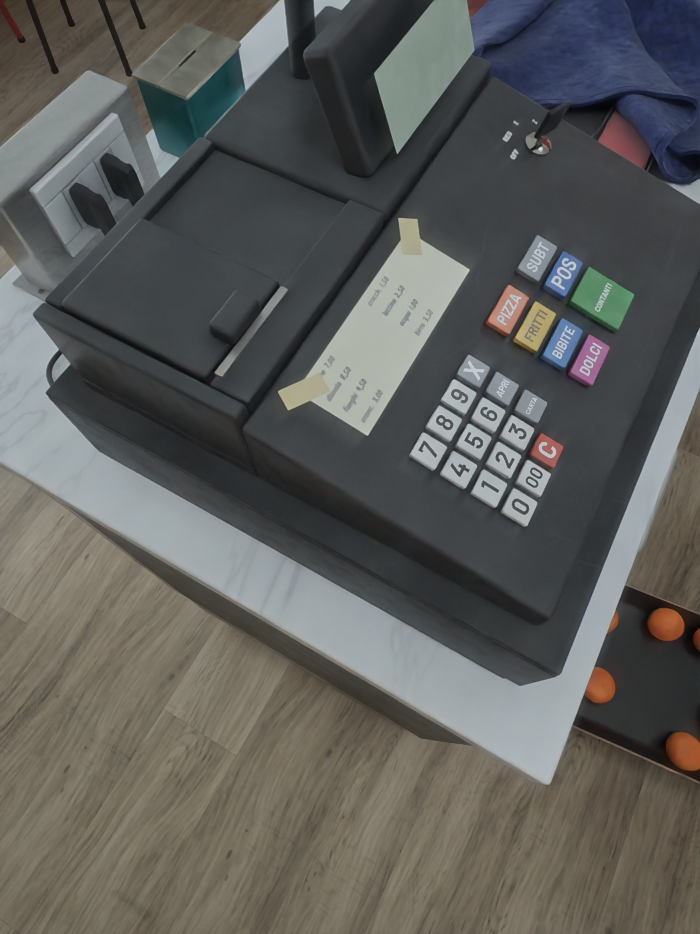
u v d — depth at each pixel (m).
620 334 0.434
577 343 0.424
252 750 1.289
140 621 1.398
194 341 0.366
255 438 0.360
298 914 1.174
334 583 0.504
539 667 0.383
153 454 0.442
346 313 0.396
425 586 0.398
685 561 1.457
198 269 0.389
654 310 0.447
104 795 1.255
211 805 1.248
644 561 1.457
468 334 0.409
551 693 0.476
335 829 1.230
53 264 0.597
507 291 0.416
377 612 0.501
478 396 0.396
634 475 0.430
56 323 0.376
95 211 0.565
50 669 1.355
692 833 1.230
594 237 0.457
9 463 0.556
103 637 1.383
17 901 1.183
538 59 0.765
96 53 2.230
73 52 2.231
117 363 0.372
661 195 0.484
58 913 1.175
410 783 1.264
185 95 0.627
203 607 1.295
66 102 0.570
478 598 0.394
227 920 1.170
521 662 0.396
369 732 1.303
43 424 0.572
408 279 0.413
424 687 0.477
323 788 1.260
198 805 1.247
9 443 0.564
